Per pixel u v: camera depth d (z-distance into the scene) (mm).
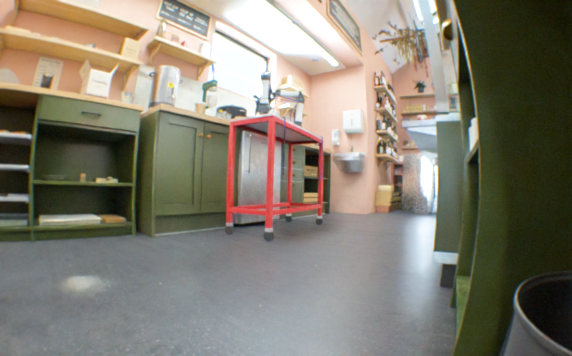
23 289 497
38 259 773
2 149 1014
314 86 4242
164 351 439
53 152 1353
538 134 266
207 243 1537
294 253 1395
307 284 924
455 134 788
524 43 263
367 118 3714
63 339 366
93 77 1290
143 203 1635
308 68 3993
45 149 1299
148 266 988
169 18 2045
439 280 878
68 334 391
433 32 819
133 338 460
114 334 454
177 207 1710
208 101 2108
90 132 1383
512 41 277
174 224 1756
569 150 230
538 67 253
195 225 1911
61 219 1202
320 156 2527
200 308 676
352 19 3359
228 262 1171
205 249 1385
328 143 4074
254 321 628
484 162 325
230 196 1855
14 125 1077
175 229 1762
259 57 3473
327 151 3474
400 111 5445
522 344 114
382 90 4086
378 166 4172
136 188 1721
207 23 2434
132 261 1020
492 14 291
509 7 267
